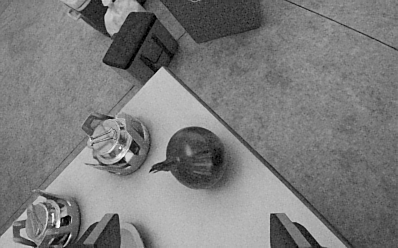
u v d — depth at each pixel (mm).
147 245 358
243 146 338
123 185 422
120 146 396
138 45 1261
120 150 398
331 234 250
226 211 318
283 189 292
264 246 280
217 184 338
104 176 452
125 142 401
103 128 418
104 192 439
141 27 1277
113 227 143
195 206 343
